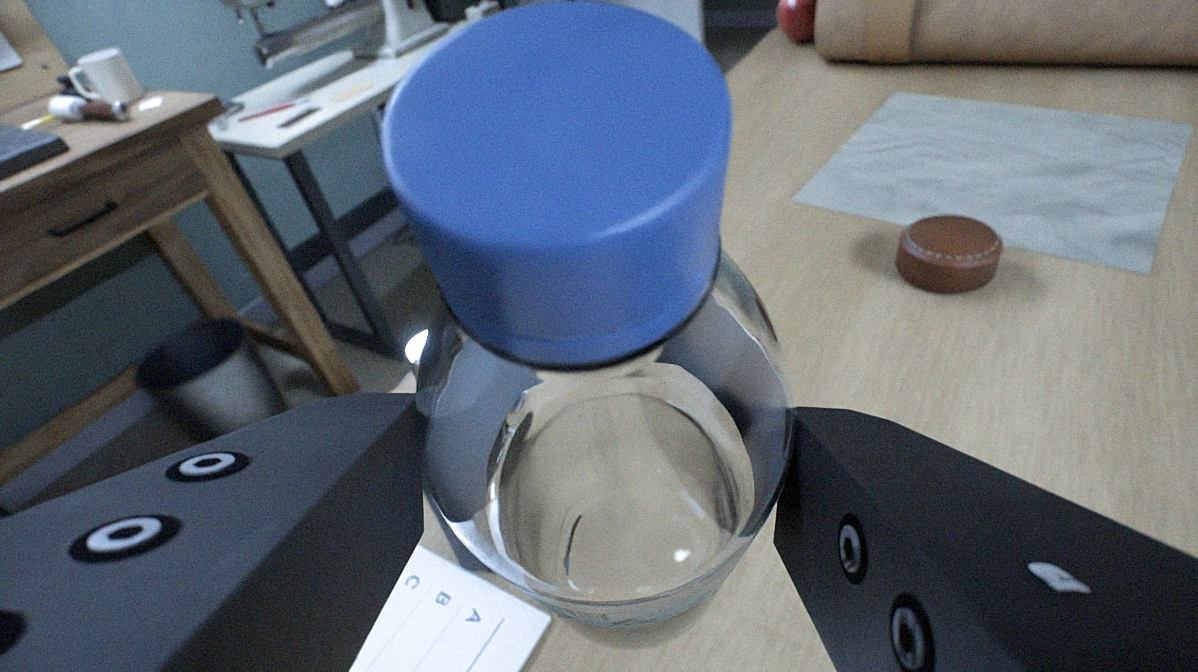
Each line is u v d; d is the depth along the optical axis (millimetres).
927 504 71
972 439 370
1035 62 738
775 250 546
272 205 2166
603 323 52
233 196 1455
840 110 739
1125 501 327
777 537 106
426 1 1986
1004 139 626
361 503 78
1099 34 667
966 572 57
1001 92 708
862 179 612
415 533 103
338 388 1835
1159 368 388
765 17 3876
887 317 460
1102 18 656
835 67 843
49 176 1126
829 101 763
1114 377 388
